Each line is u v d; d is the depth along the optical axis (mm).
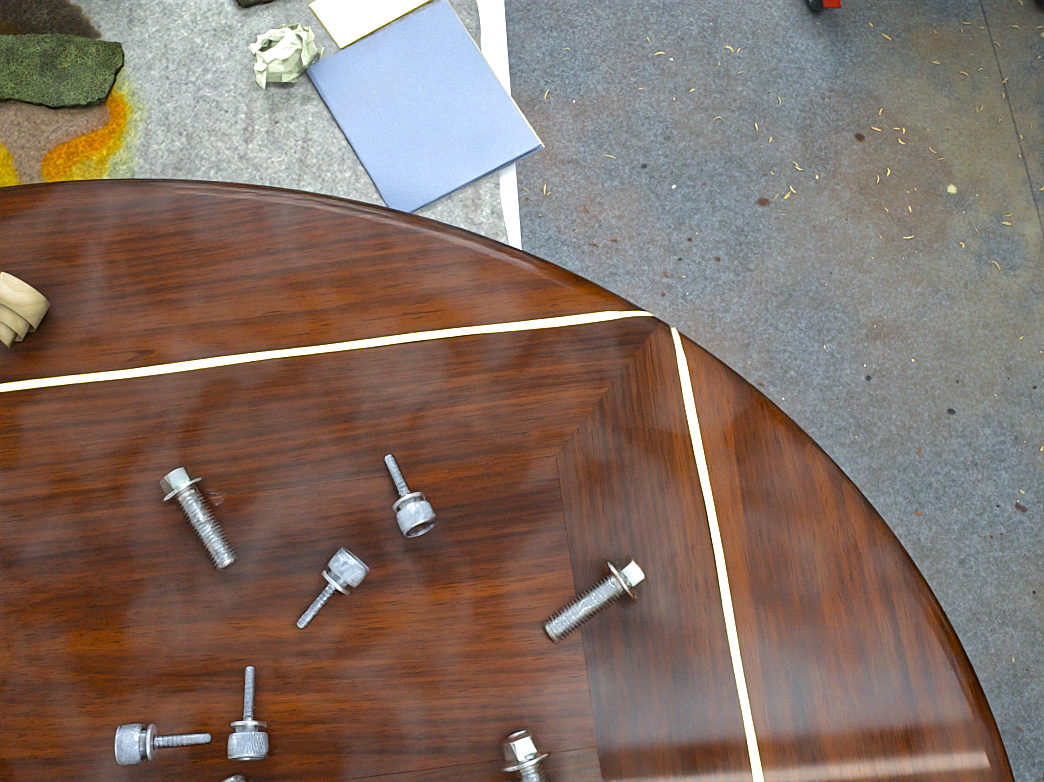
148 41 622
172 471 470
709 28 1535
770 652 466
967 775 448
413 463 494
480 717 456
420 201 582
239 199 540
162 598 473
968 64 1518
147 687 459
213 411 502
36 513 485
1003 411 1341
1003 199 1444
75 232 534
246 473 492
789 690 460
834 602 473
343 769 449
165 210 538
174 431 499
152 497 488
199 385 506
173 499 470
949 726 455
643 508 487
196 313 519
